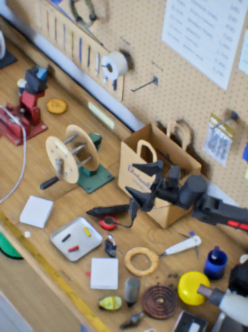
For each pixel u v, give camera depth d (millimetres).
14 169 2703
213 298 2201
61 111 2908
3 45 2922
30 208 2550
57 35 2848
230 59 2101
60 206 2599
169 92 2434
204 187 1998
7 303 3308
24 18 3016
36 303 3072
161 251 2494
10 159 2735
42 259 2441
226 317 2301
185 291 2333
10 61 3098
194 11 2124
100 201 2625
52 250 2470
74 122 2887
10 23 3192
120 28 2480
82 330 2464
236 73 2111
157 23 2298
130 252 2464
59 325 3009
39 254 2453
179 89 2379
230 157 2338
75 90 2943
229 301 2181
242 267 2242
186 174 2542
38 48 3094
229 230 2535
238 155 2298
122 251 2485
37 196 2623
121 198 2641
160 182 2021
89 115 2918
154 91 2504
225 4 2005
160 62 2390
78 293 2363
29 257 2446
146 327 2295
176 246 2491
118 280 2406
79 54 2767
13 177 2677
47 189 2648
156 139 2587
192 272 2378
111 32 2538
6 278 3145
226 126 2177
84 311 2318
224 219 2045
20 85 2928
